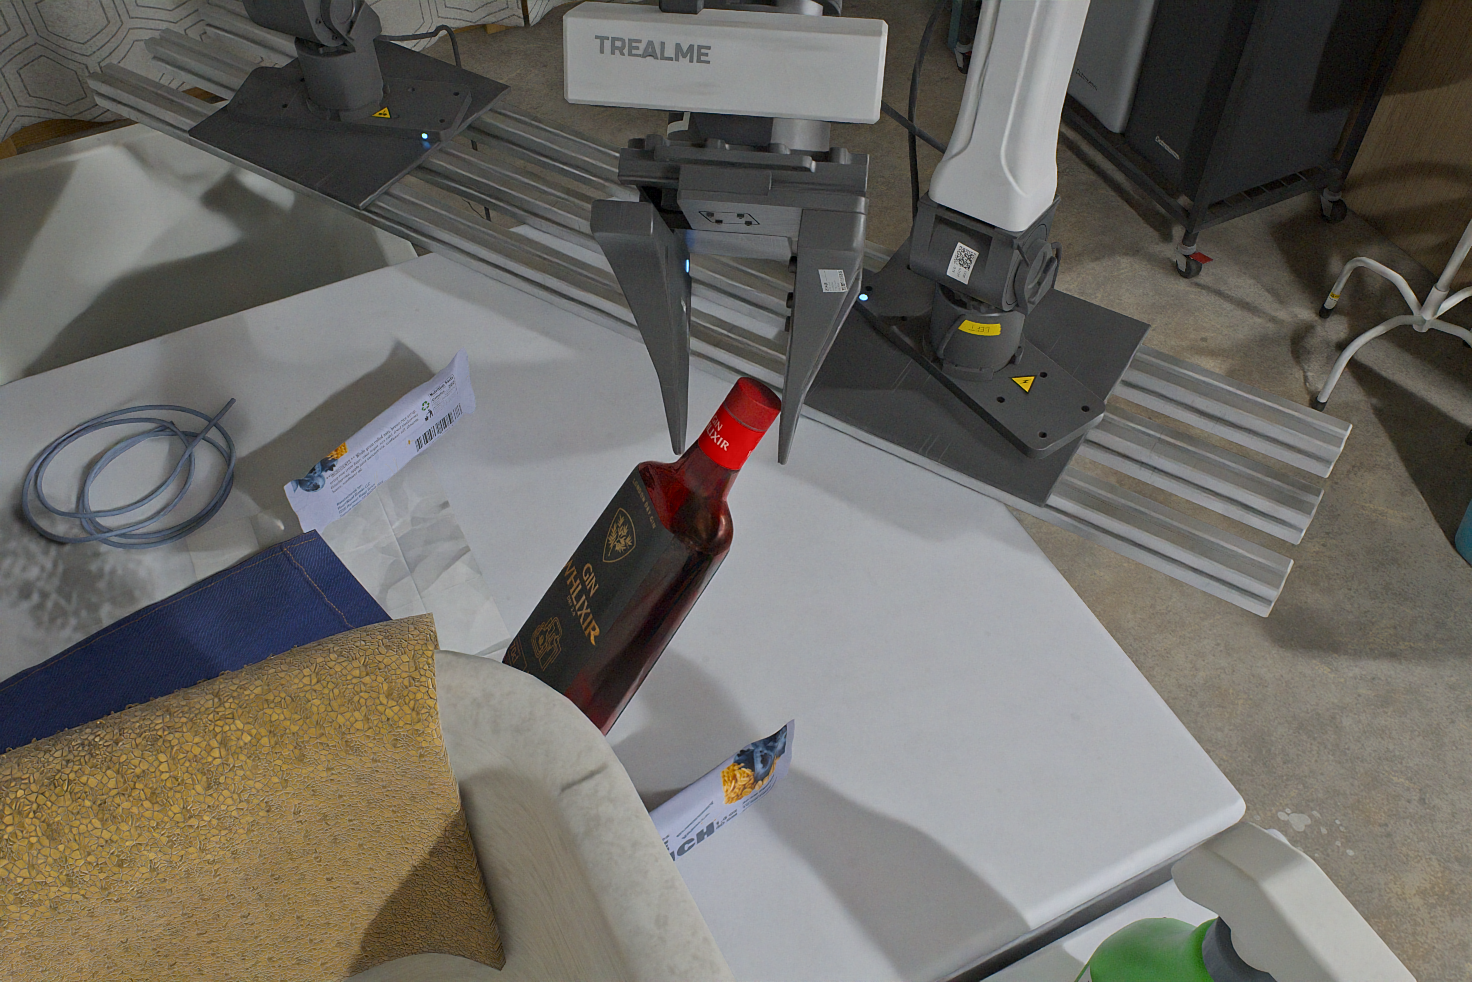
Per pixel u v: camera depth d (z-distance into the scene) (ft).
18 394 3.148
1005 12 2.297
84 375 3.188
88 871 1.329
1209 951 1.610
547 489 2.940
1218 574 2.679
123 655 2.651
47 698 2.590
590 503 2.912
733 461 1.604
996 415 2.864
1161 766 2.483
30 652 2.674
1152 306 8.044
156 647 2.664
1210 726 6.169
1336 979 1.410
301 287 5.197
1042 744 2.515
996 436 2.868
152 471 2.986
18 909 1.312
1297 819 5.863
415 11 9.380
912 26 10.118
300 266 5.137
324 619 2.704
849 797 2.448
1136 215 8.612
